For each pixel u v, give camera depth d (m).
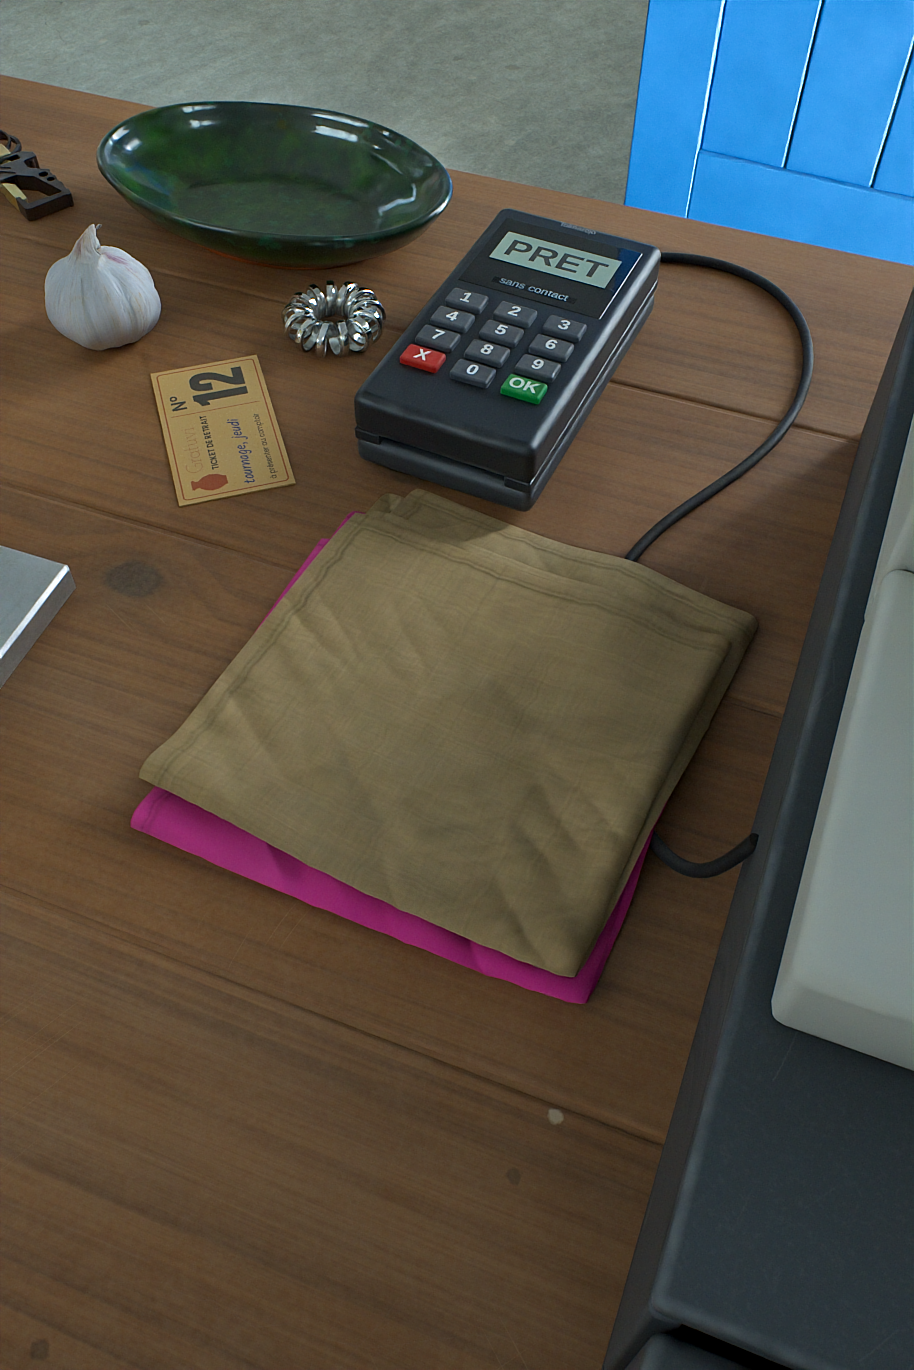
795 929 0.260
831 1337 0.228
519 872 0.394
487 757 0.421
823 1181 0.244
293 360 0.565
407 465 0.506
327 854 0.397
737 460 0.524
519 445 0.472
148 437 0.533
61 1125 0.354
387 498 0.508
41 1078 0.363
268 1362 0.318
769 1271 0.234
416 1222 0.338
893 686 0.286
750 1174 0.245
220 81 2.518
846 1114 0.252
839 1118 0.252
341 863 0.395
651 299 0.568
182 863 0.406
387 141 0.626
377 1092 0.360
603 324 0.517
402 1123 0.355
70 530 0.499
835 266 0.608
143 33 2.645
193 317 0.585
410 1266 0.332
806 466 0.521
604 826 0.400
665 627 0.454
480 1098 0.359
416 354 0.500
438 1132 0.353
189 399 0.547
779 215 1.924
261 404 0.545
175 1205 0.341
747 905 0.311
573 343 0.509
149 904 0.397
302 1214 0.340
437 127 2.407
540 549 0.488
